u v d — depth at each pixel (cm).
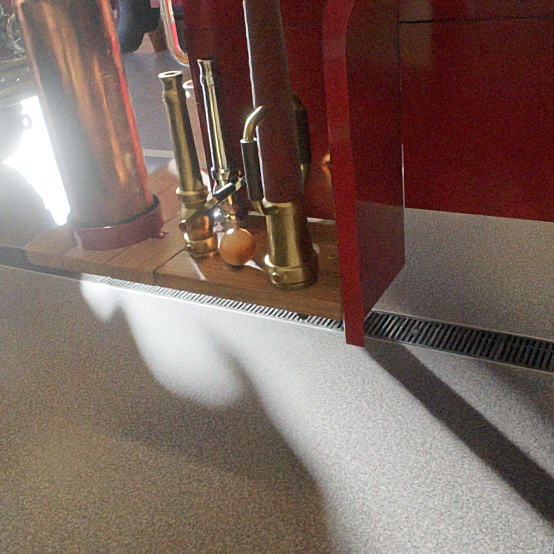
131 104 139.9
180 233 148.0
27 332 235.7
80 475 171.1
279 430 177.4
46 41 125.6
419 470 159.8
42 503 164.2
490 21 110.6
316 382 193.2
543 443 162.9
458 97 118.9
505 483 153.5
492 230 263.6
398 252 135.4
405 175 130.8
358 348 205.4
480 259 244.7
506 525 143.6
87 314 241.9
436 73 118.7
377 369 195.3
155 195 155.2
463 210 128.5
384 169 122.0
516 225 265.0
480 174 123.6
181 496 161.1
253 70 104.9
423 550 140.5
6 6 315.0
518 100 114.3
